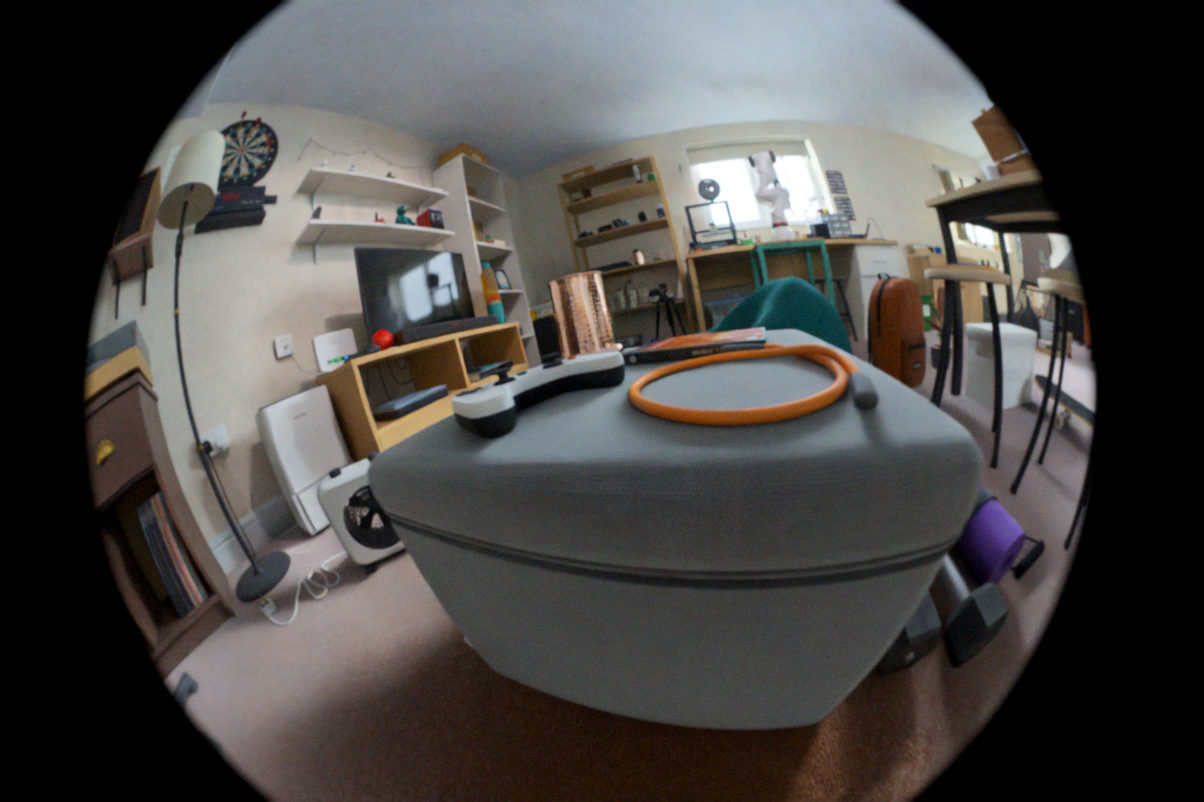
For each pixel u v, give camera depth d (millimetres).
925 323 1552
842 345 566
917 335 728
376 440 891
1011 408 347
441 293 1438
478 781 157
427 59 760
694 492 122
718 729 200
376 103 924
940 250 1330
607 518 137
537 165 2513
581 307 412
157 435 229
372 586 525
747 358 274
